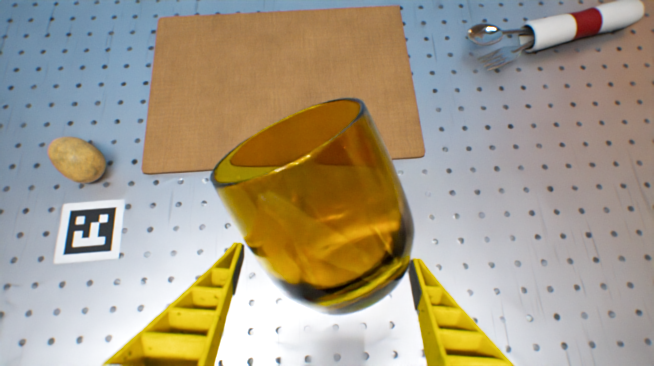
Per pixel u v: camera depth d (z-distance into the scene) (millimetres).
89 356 369
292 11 516
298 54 491
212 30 504
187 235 411
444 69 488
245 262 401
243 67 483
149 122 455
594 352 371
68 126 457
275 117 458
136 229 413
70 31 508
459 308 178
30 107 466
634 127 460
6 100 470
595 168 440
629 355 371
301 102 465
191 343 150
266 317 382
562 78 484
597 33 494
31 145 448
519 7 525
